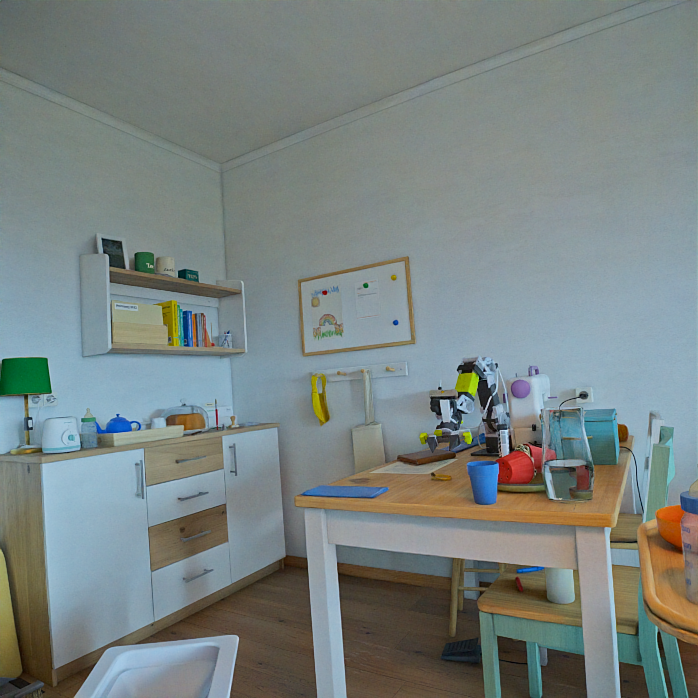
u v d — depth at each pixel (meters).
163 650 1.303
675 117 2.030
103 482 2.043
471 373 1.793
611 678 0.983
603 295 2.165
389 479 1.544
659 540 0.809
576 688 1.587
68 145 2.483
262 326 3.177
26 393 2.002
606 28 2.173
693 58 1.995
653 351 2.058
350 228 2.856
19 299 2.216
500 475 1.247
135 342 2.485
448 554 1.195
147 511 2.206
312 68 2.417
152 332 2.578
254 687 1.743
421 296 2.617
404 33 2.208
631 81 2.119
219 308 3.251
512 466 1.225
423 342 2.604
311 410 2.961
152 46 2.162
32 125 2.331
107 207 2.645
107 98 2.513
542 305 2.300
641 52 2.099
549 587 1.263
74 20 1.957
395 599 2.415
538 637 1.208
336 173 2.917
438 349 2.560
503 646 1.897
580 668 1.697
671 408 2.017
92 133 2.604
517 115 2.378
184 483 2.393
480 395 1.884
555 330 2.267
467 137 2.507
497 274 2.413
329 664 1.339
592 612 1.008
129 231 2.750
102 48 2.140
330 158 2.942
